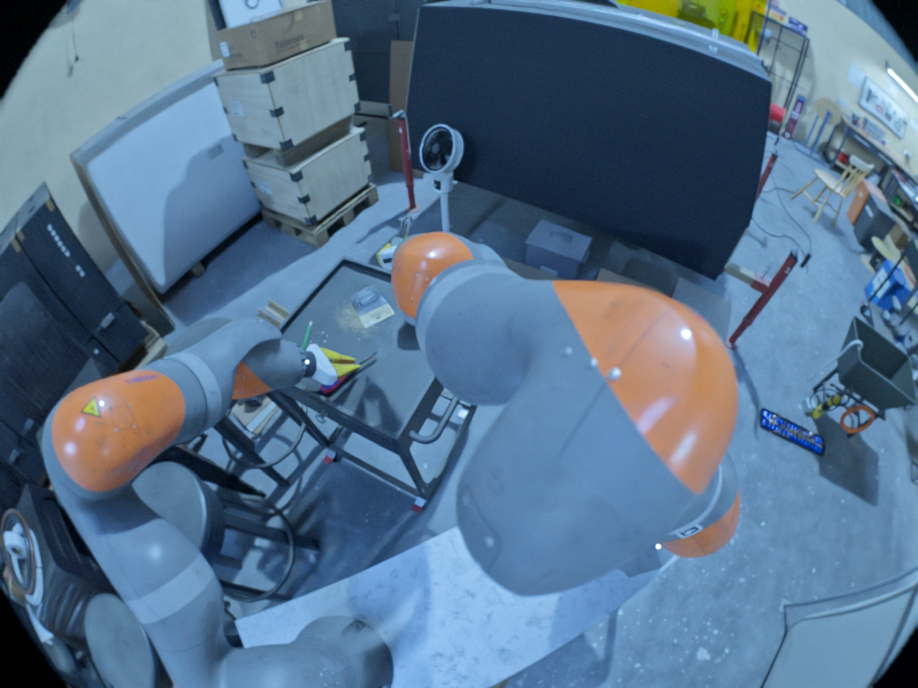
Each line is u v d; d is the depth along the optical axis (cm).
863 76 261.9
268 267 234.4
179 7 177.5
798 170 355.0
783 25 290.7
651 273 228.3
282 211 235.1
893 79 206.4
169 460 100.9
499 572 20.3
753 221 271.5
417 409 91.2
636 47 108.8
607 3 166.0
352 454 162.7
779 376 182.2
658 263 234.0
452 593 74.4
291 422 171.1
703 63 99.3
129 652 49.6
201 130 188.5
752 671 95.8
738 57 109.7
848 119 322.4
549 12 119.4
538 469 19.0
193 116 178.4
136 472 32.6
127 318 154.6
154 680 47.3
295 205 220.4
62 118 142.3
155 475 80.4
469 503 22.1
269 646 38.4
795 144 409.1
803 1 246.7
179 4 175.2
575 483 17.9
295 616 69.3
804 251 252.6
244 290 222.7
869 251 264.5
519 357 27.8
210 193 216.5
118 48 153.3
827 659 62.3
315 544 136.0
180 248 213.0
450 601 73.3
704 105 111.0
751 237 257.4
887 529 116.7
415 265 48.2
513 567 19.4
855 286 231.3
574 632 68.3
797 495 141.5
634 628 117.5
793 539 129.1
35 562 45.5
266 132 179.4
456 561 78.7
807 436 156.7
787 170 348.4
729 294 219.1
